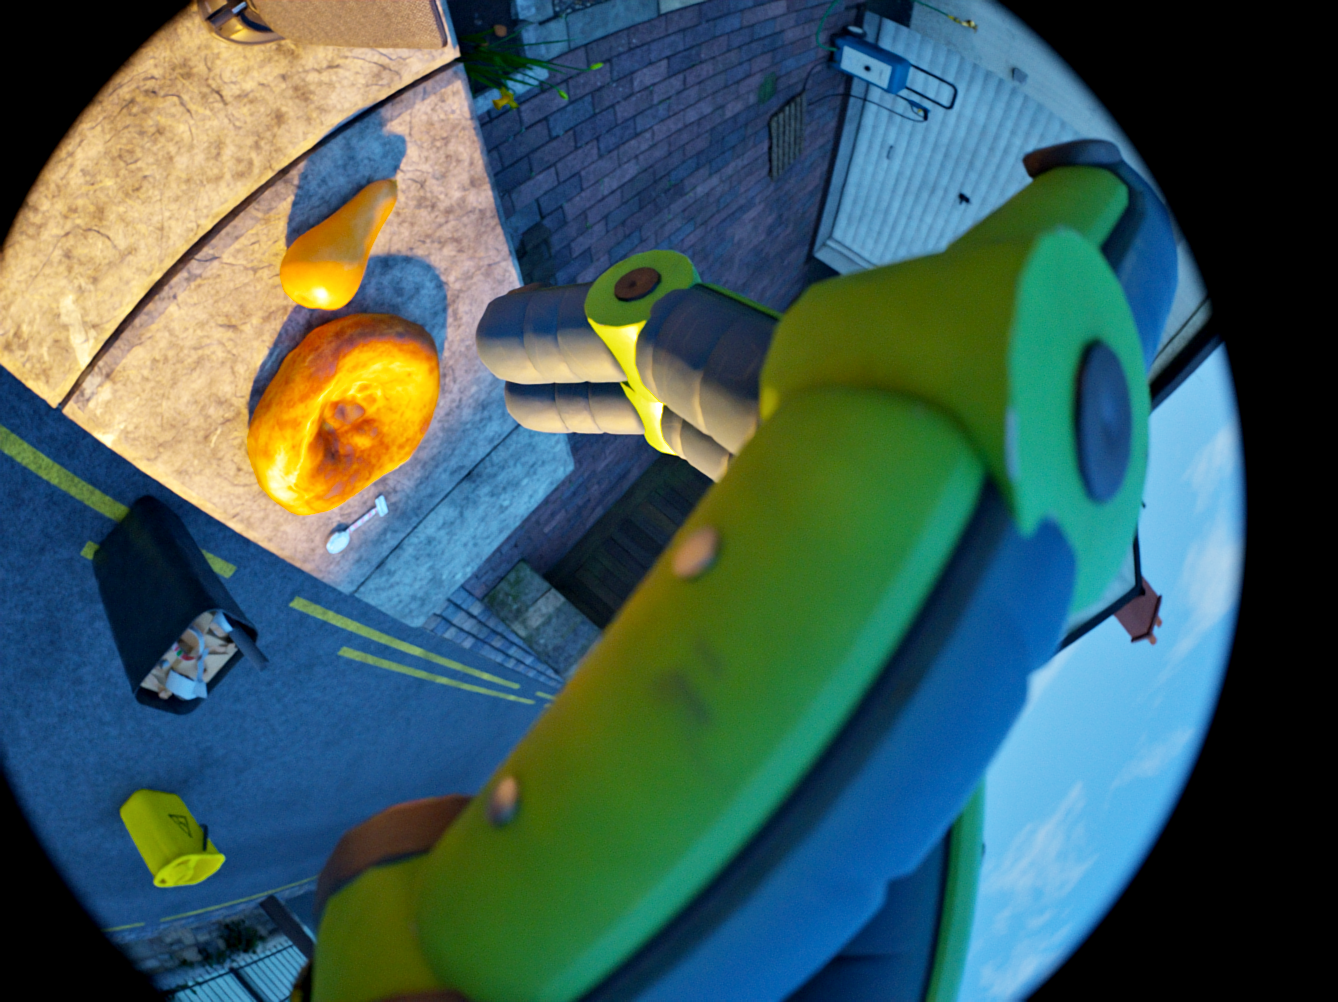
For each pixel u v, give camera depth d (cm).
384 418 57.4
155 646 110.6
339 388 48.3
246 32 20.9
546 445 96.4
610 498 465.3
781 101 247.2
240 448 46.8
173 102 21.4
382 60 31.1
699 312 5.9
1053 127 210.8
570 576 457.6
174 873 175.1
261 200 33.4
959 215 335.7
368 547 74.6
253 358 42.1
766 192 311.5
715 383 5.6
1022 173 261.1
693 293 6.2
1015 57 176.5
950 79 245.8
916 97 280.0
